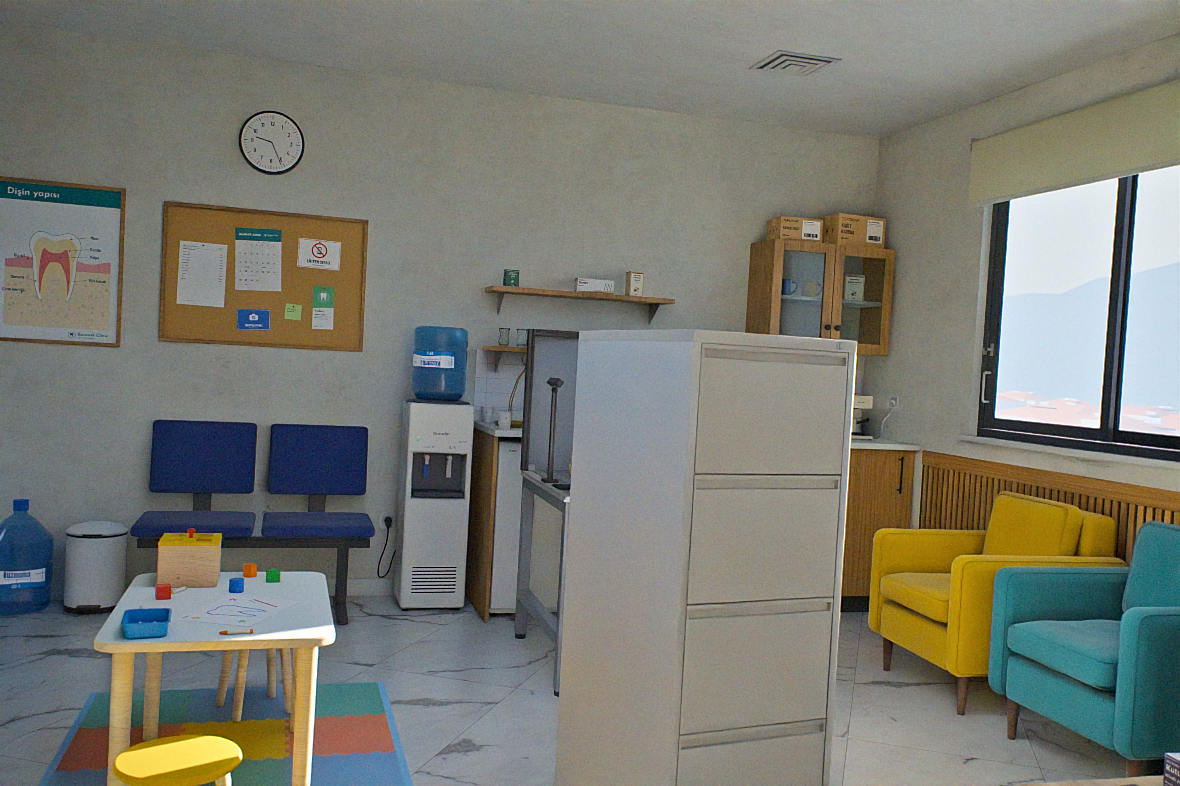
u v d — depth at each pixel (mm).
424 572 4939
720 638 2446
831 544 2571
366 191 5129
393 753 3169
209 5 4245
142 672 3835
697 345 2376
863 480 5344
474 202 5282
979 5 3769
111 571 4636
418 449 4903
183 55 4866
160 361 4900
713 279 5673
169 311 4894
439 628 4659
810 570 2547
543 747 3299
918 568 4376
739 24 4102
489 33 4389
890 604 4284
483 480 4975
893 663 4506
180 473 4837
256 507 5054
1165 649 3041
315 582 3203
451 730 3405
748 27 4132
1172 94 3889
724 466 2425
